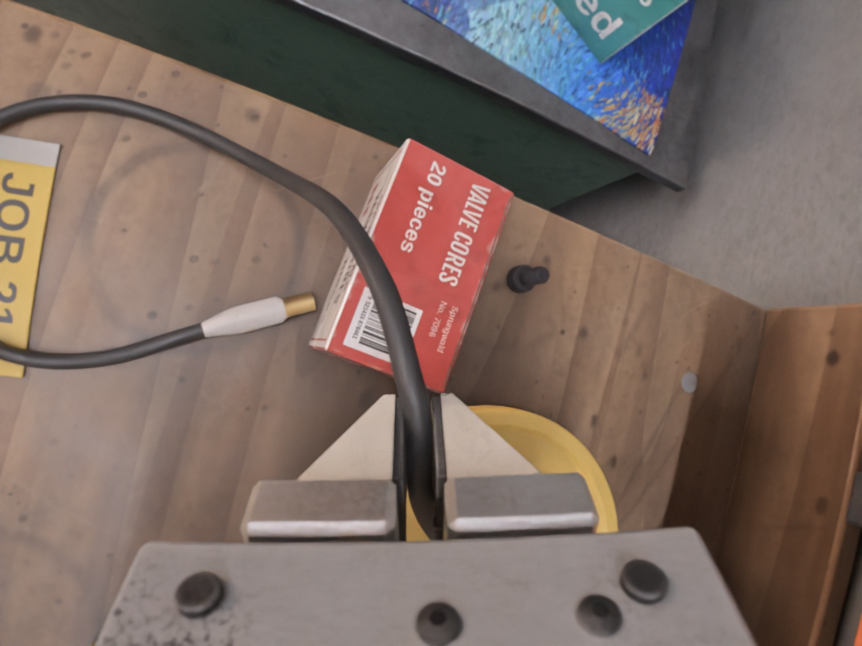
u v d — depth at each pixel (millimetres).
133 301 199
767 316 308
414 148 186
